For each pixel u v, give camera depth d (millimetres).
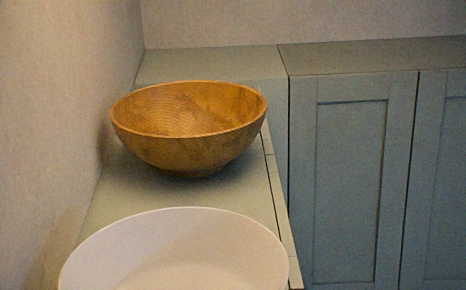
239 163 1113
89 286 695
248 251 738
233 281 741
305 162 1649
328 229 1750
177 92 1203
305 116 1593
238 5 1786
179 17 1796
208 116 1197
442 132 1632
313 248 1776
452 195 1713
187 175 1067
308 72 1579
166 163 1003
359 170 1673
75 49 948
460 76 1560
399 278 1822
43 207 748
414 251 1779
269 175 1071
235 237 754
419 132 1621
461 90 1576
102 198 1013
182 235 775
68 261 682
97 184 1059
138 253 759
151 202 995
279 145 1628
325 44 1811
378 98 1578
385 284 1826
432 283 1828
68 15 916
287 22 1811
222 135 969
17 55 678
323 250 1779
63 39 879
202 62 1692
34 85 733
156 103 1187
